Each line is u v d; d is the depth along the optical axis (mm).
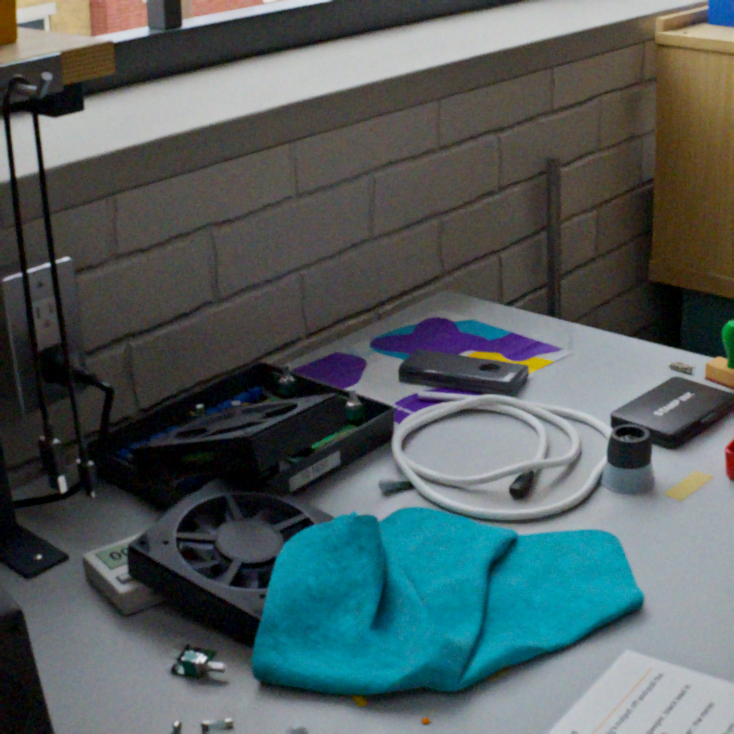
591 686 768
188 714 724
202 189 1142
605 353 1275
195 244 1145
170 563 809
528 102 1563
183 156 1113
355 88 1294
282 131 1215
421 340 1299
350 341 1295
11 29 684
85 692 734
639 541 938
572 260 1711
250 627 785
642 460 1004
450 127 1441
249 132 1178
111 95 1254
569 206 1682
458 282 1502
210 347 1181
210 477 970
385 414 1072
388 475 1030
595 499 998
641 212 1850
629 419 1102
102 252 1053
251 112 1179
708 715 739
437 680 751
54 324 959
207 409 1116
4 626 630
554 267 1635
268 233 1224
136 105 1209
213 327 1180
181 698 738
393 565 837
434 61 1417
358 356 1257
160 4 1334
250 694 748
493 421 1128
